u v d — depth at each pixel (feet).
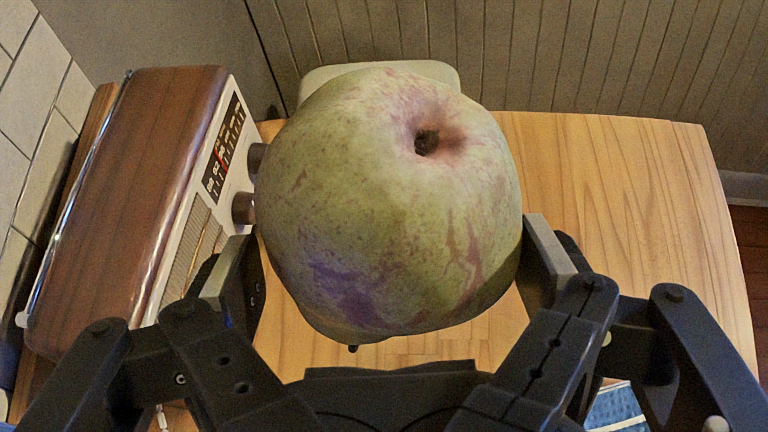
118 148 1.317
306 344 1.526
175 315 0.399
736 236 4.035
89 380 0.348
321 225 0.423
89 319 1.150
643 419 1.192
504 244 0.425
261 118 3.618
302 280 0.472
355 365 1.472
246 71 3.299
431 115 0.431
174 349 0.365
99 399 0.351
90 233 1.237
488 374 0.299
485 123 0.429
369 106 0.408
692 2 2.448
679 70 3.019
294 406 0.262
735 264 1.277
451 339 1.434
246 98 3.310
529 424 0.223
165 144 1.281
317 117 0.420
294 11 3.267
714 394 0.235
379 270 0.417
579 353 0.267
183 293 1.271
